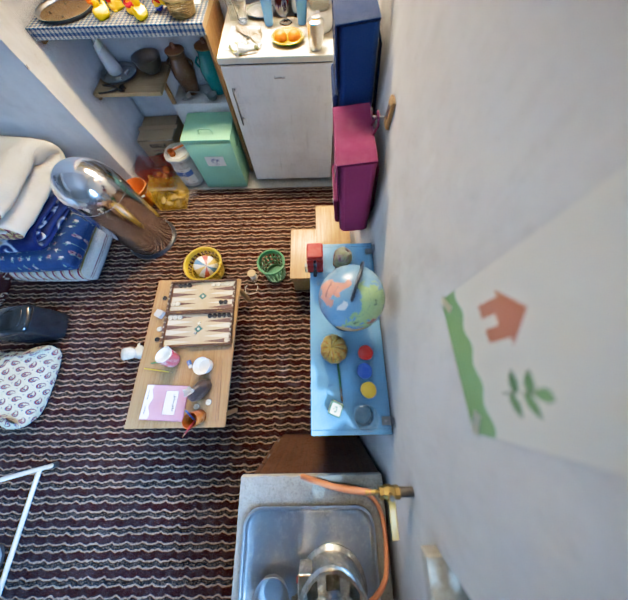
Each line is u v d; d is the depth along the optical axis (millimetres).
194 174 1898
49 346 1422
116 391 1442
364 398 720
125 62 1627
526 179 234
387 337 729
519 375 246
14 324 1319
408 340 556
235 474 1284
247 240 1805
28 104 1354
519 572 252
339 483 753
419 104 471
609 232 167
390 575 676
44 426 1381
